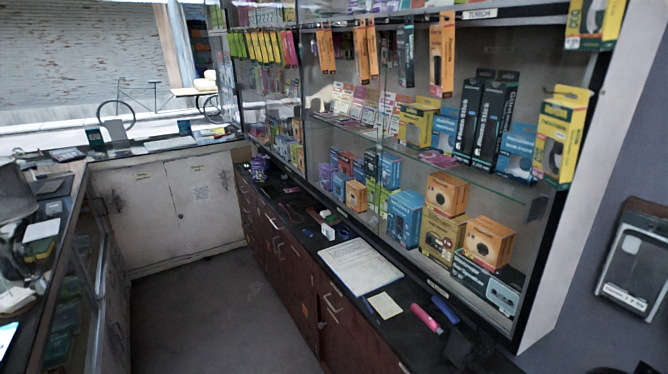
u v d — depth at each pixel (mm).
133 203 2169
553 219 576
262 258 2275
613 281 607
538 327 722
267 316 2064
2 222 1235
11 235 1211
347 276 1227
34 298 892
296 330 1964
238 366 1751
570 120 466
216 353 1824
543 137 527
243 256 2633
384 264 1291
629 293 589
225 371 1725
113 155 2030
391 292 1163
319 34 977
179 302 2179
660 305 562
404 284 1200
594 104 485
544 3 512
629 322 645
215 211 2459
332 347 1515
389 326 1027
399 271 1252
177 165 2204
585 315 715
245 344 1877
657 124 543
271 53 1435
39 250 1081
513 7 553
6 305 840
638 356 645
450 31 614
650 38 496
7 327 810
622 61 477
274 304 2157
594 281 683
